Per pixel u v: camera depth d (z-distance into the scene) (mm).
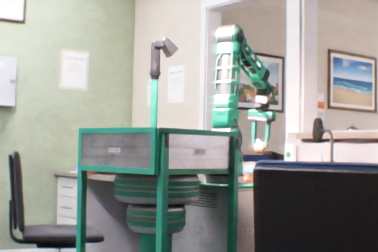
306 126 3850
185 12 4866
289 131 3907
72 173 4735
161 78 5093
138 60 5386
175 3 4979
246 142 6166
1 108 4762
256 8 6277
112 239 4764
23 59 4872
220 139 2562
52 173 4998
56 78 5032
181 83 4867
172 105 4954
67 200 4839
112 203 4771
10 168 3365
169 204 2483
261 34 6308
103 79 5278
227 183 2758
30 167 4891
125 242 4828
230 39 2827
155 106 2931
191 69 4774
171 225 2519
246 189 2735
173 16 4994
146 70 5278
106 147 2498
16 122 4831
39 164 4935
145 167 2342
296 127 3860
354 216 1671
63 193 4900
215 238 2728
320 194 1734
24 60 4876
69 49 5102
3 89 4692
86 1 5195
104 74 5284
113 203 4776
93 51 5228
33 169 4905
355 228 1671
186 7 4858
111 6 5331
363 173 1652
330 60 6861
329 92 6844
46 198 4963
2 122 4765
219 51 2857
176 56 4938
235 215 2595
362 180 1654
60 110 5048
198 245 2793
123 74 5390
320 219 1736
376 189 1629
